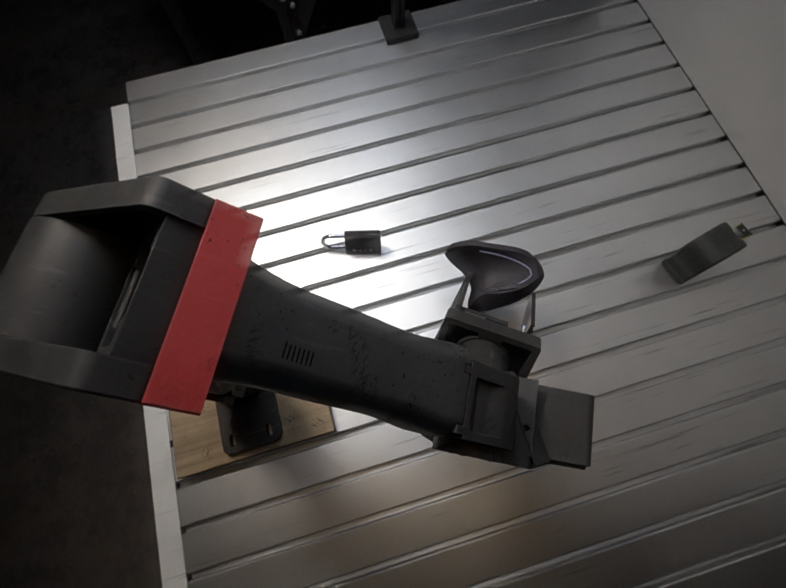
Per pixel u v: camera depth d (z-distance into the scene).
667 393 0.576
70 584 1.269
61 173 1.723
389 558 0.524
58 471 1.369
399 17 0.762
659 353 0.593
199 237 0.178
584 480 0.545
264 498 0.548
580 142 0.704
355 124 0.740
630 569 0.513
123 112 0.751
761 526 0.524
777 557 0.513
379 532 0.533
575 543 0.523
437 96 0.741
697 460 0.560
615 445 0.557
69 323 0.192
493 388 0.288
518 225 0.660
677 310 0.611
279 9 1.011
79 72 1.887
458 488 0.557
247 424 0.552
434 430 0.257
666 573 0.511
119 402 1.432
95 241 0.201
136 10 1.996
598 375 0.586
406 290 0.631
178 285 0.170
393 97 0.743
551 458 0.331
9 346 0.170
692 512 0.541
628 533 0.536
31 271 0.191
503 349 0.435
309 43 0.786
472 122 0.722
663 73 0.744
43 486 1.356
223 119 0.737
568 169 0.689
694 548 0.519
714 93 0.701
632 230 0.665
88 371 0.148
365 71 0.762
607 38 0.772
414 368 0.248
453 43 0.777
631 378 0.583
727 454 0.556
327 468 0.558
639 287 0.624
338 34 0.791
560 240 0.650
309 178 0.696
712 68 0.692
